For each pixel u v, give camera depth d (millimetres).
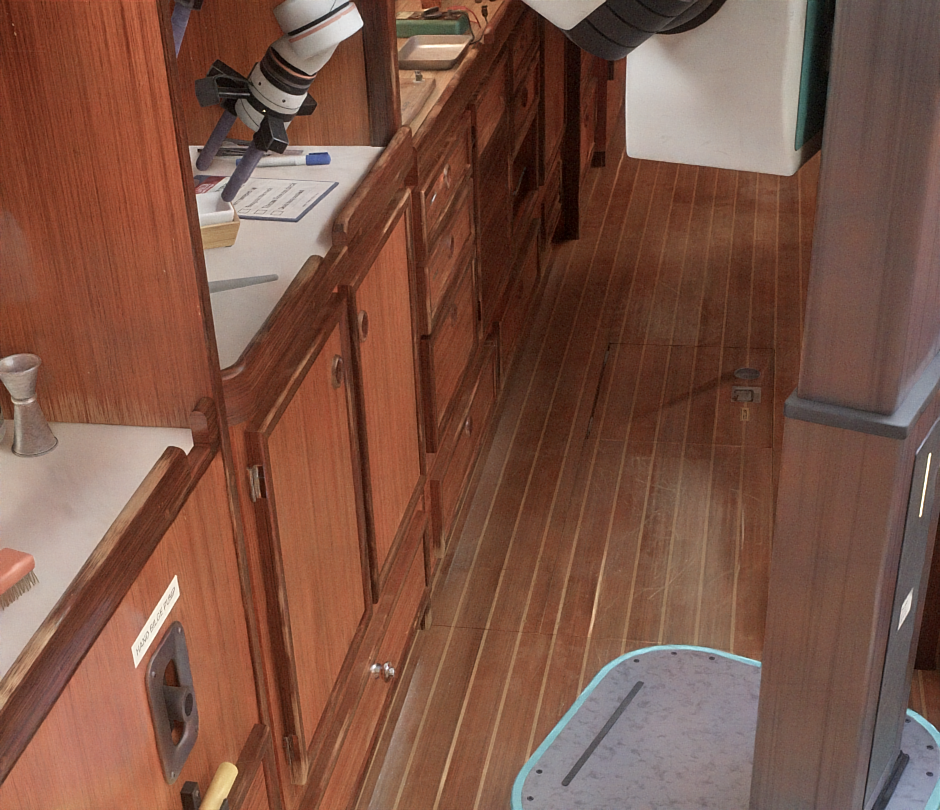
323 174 2127
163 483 1379
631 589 2762
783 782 1737
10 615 1265
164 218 1404
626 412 3352
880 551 1512
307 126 2232
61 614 1192
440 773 2369
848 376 1451
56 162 1398
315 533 1856
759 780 1755
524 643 2645
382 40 2126
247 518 1629
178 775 1460
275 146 1726
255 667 1681
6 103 1376
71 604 1206
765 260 4029
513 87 3091
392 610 2292
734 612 2677
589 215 4415
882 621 1582
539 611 2724
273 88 1722
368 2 2101
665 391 3425
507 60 2998
